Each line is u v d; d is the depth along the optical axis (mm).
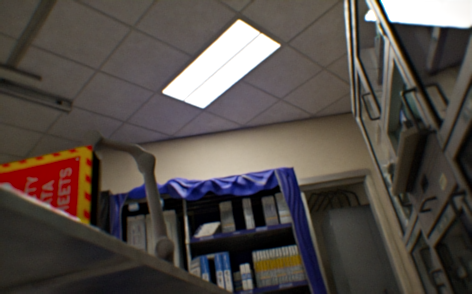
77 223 692
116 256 896
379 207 4072
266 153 4446
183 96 3917
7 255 774
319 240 6024
